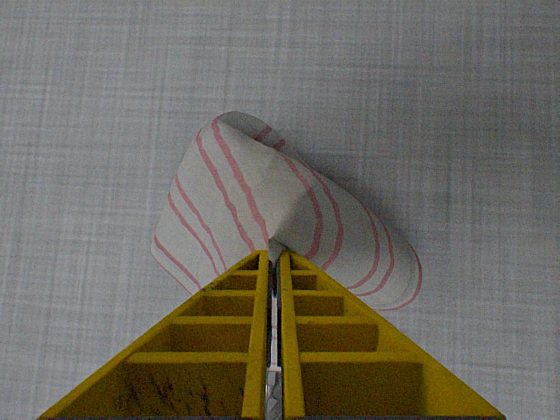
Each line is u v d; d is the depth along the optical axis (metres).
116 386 0.077
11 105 0.268
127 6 0.269
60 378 0.244
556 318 0.225
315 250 0.150
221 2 0.264
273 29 0.259
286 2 0.261
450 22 0.250
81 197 0.256
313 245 0.148
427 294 0.232
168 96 0.259
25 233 0.256
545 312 0.226
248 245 0.162
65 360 0.245
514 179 0.236
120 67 0.265
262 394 0.070
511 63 0.244
